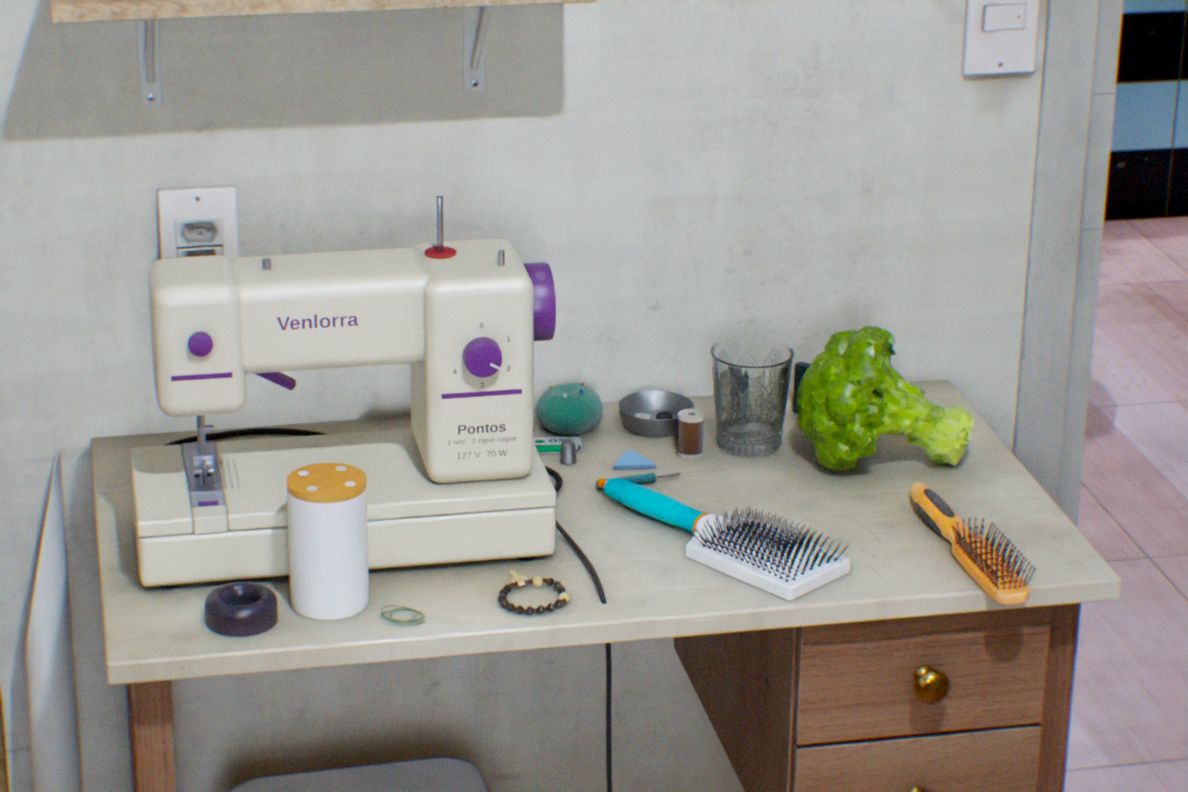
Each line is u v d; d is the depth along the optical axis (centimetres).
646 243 275.9
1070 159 280.7
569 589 240.5
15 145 259.0
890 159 277.7
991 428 292.1
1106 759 361.8
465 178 269.3
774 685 251.3
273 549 239.4
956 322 286.4
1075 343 290.3
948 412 264.0
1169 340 508.2
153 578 238.2
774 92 272.4
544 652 291.7
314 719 289.3
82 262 264.8
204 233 265.8
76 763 275.9
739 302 280.5
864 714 245.9
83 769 286.0
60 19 238.3
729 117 272.4
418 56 263.6
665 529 252.4
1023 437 292.3
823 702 244.5
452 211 270.4
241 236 267.0
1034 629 246.0
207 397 236.4
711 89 270.9
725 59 270.0
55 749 274.1
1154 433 466.3
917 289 284.0
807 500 258.8
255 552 239.2
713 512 256.0
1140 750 364.1
